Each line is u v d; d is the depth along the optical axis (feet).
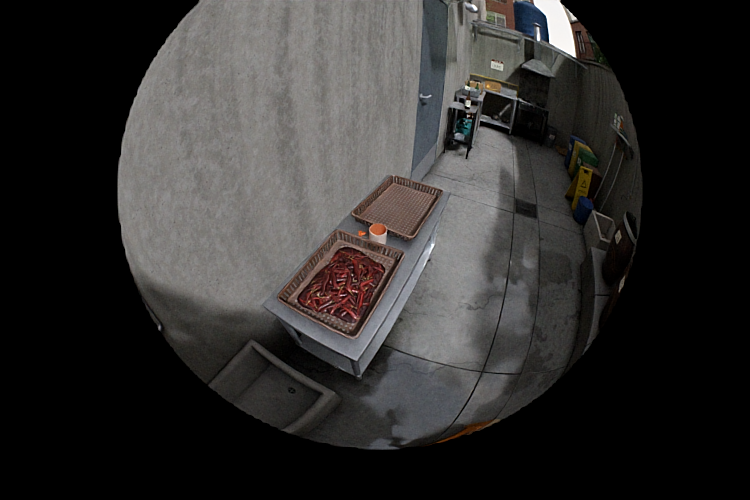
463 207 7.979
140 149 0.947
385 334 3.816
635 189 3.552
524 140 14.150
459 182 9.282
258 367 2.462
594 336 2.065
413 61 5.327
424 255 5.467
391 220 4.223
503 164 10.848
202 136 1.606
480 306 4.845
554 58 11.169
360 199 4.871
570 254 5.872
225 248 2.133
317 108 2.948
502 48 13.026
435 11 5.791
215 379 1.494
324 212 3.807
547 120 12.698
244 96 1.897
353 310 2.749
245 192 2.272
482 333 4.223
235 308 2.336
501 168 10.484
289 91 2.414
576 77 10.760
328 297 2.834
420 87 6.339
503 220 7.428
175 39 0.786
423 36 5.493
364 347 2.345
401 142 6.095
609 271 3.416
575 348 2.722
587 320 3.124
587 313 3.376
